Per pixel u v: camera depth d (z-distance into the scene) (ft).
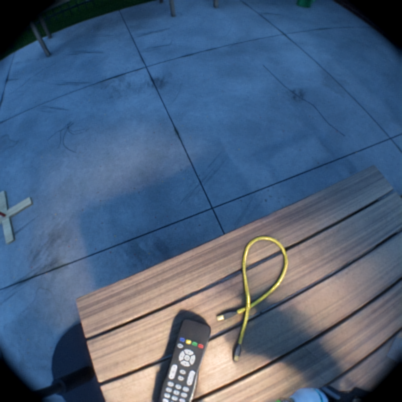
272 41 6.841
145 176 4.815
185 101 5.721
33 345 3.466
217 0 7.756
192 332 1.424
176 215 4.412
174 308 1.565
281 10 7.887
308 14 7.779
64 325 3.622
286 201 4.449
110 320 1.541
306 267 1.646
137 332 1.505
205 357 1.427
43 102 6.058
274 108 5.515
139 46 6.971
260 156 4.919
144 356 1.438
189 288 1.619
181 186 4.680
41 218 4.494
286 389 1.317
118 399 1.321
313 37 6.971
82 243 4.240
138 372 1.398
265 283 1.613
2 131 5.689
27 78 6.707
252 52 6.574
